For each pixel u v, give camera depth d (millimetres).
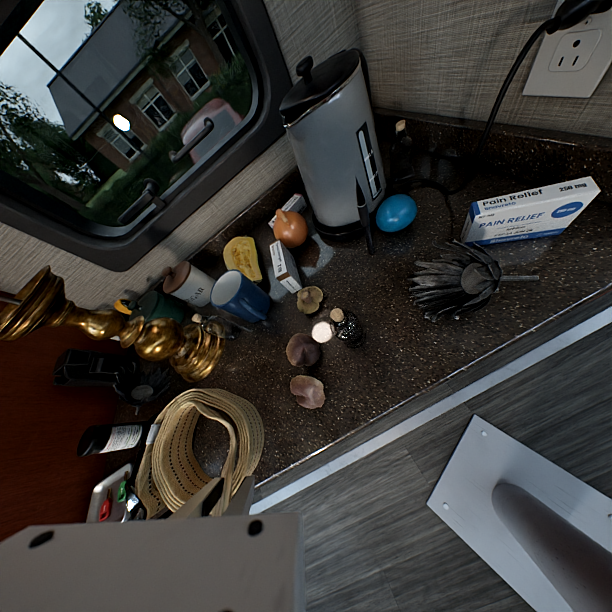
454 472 780
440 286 271
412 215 305
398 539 777
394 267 323
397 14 317
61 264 467
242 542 72
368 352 282
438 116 352
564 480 662
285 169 518
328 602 787
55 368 419
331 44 390
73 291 520
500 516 651
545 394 771
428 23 290
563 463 684
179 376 443
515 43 232
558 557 413
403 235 342
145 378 452
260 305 381
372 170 307
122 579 61
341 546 840
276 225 402
